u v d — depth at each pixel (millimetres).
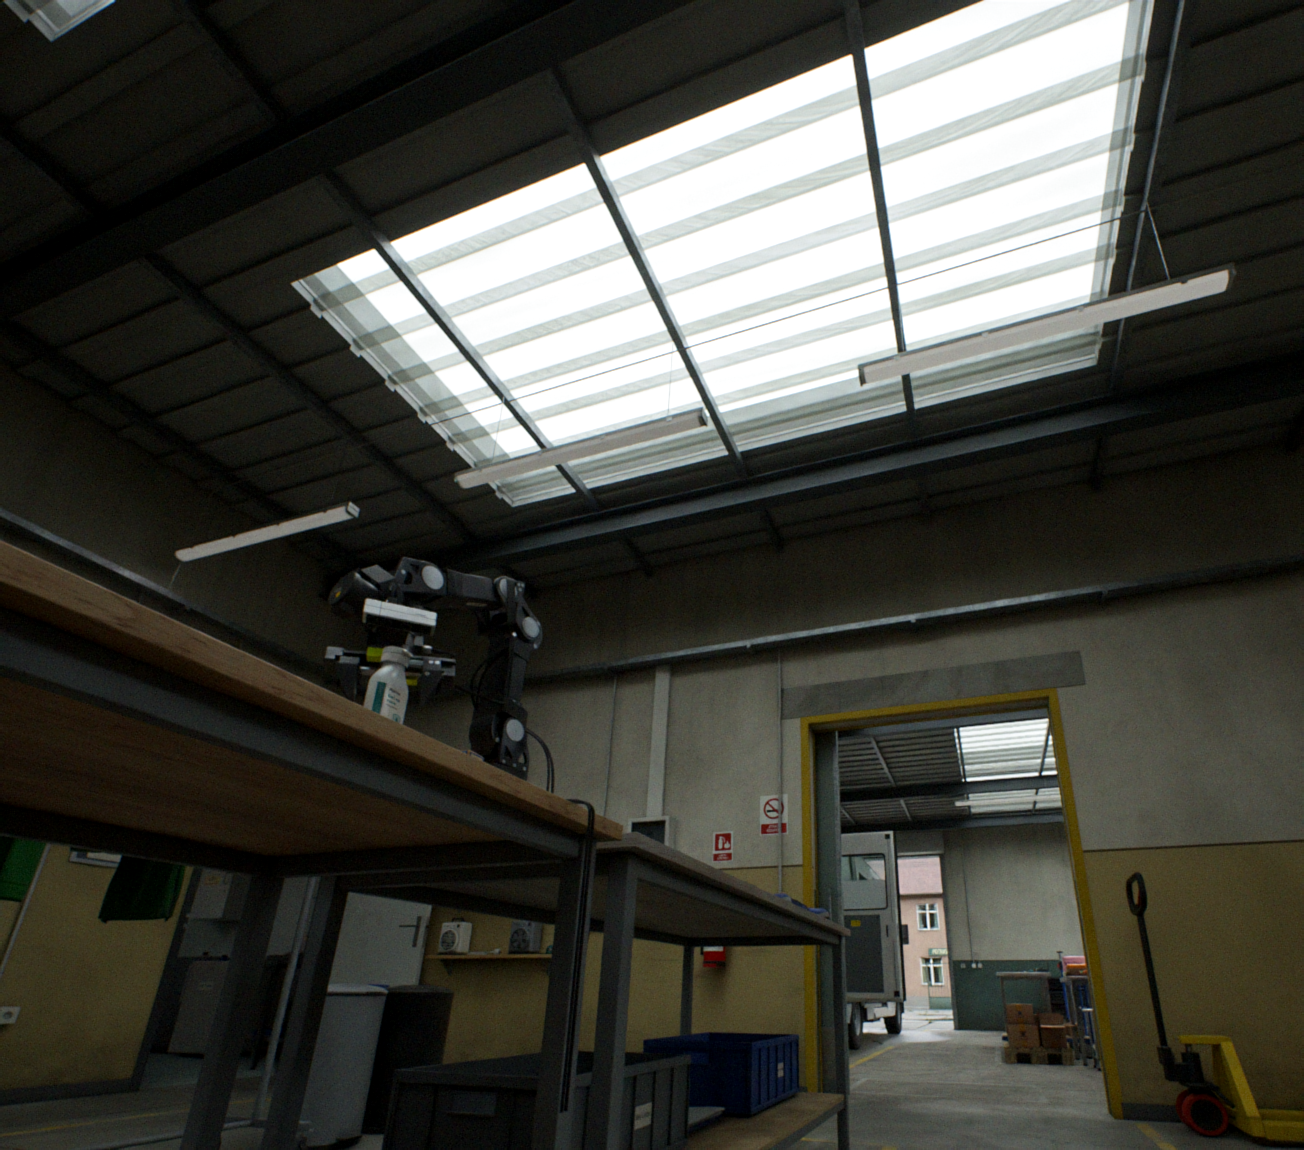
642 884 1633
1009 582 4711
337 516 4122
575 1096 1312
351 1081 2777
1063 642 4450
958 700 4540
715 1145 1777
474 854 1181
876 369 3135
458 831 1112
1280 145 2903
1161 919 3757
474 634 6199
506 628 1190
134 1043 4196
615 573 5901
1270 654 4032
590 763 5317
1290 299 3509
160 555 4613
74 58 2666
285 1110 1300
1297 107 2778
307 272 3452
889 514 5148
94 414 4318
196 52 2646
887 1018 11016
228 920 7454
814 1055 4094
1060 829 13397
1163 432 4380
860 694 4778
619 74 2698
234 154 2870
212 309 3585
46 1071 3797
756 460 4599
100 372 4023
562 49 2397
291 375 3989
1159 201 3083
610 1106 1105
